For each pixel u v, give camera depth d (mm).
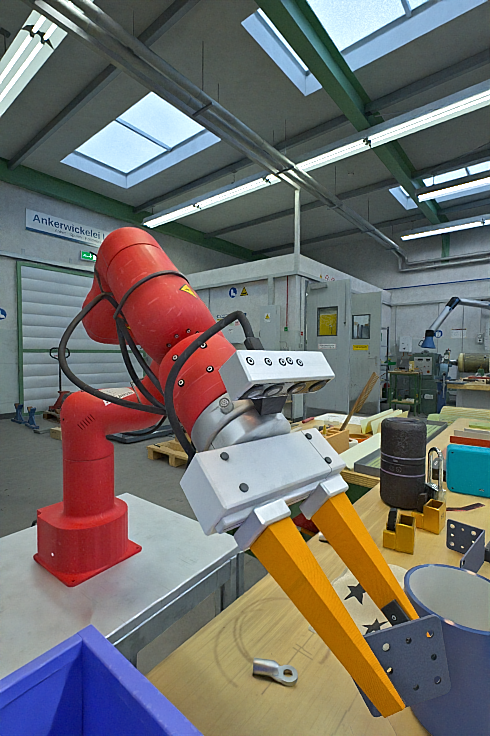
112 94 4235
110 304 452
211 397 268
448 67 3788
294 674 313
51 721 190
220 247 9627
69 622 457
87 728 200
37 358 6234
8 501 2691
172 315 331
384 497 670
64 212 6577
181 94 3364
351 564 240
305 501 267
